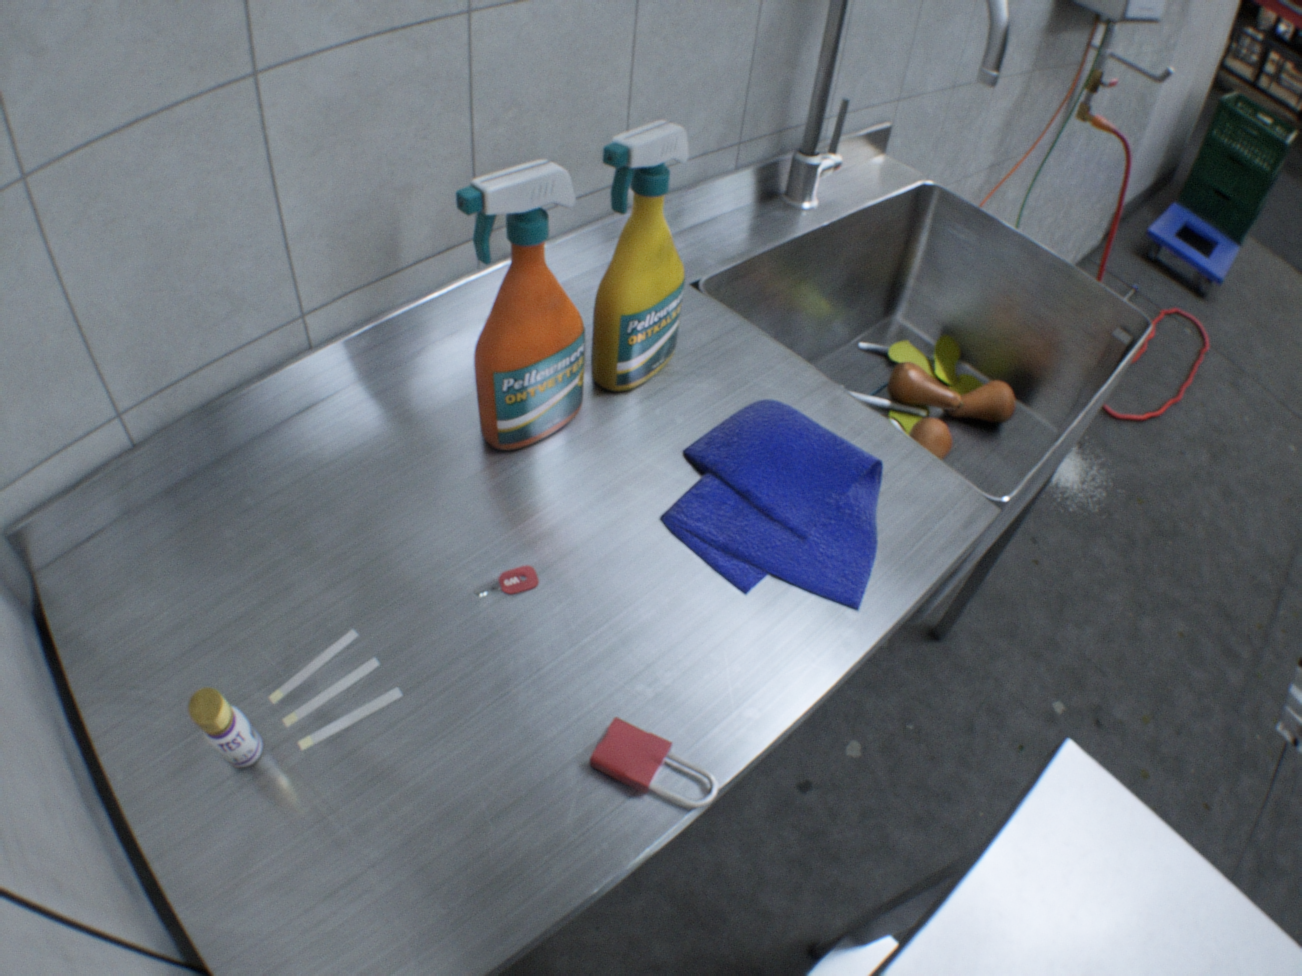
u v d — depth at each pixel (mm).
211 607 601
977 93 1352
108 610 583
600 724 574
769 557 678
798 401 813
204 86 478
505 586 642
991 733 1542
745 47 865
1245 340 2702
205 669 564
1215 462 2167
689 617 640
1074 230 2530
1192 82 2855
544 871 498
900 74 1129
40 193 426
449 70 631
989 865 550
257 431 723
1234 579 1856
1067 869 546
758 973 1210
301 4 489
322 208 635
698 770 545
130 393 596
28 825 353
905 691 1600
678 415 785
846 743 1518
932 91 1231
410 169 676
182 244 553
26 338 484
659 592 653
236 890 456
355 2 520
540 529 684
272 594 616
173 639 576
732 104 922
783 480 720
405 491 698
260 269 627
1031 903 528
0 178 392
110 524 641
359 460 717
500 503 698
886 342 1338
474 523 682
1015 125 1578
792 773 1471
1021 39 1335
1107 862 548
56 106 395
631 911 1275
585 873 500
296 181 598
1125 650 1690
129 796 484
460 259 794
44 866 339
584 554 671
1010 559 1847
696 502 712
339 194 639
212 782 505
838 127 1031
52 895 324
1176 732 1545
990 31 723
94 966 312
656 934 1250
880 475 738
